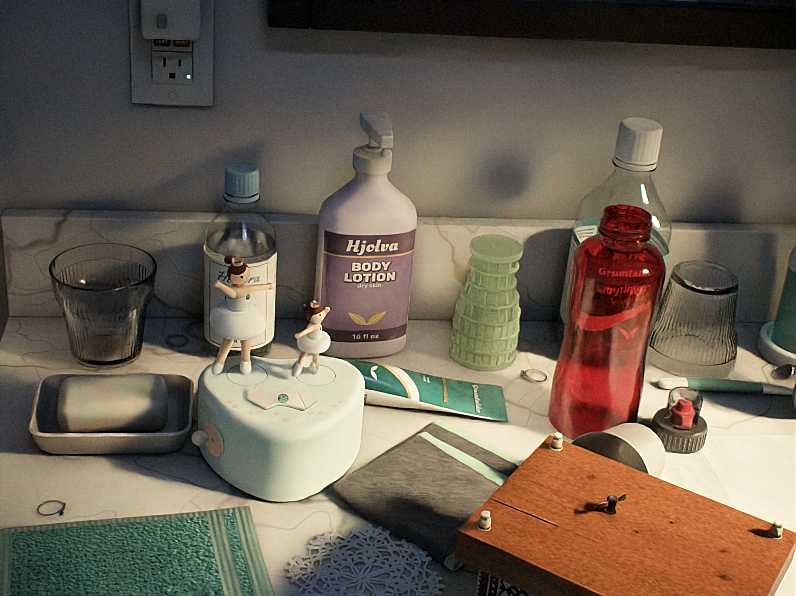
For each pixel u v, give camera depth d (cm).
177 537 84.5
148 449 93.0
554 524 76.2
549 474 80.9
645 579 72.2
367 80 106.1
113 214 107.9
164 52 102.0
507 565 73.9
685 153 113.3
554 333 115.8
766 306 120.1
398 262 104.8
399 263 104.9
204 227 108.5
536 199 113.7
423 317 115.8
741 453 100.1
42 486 89.2
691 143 112.9
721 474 97.2
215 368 91.3
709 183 115.2
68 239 107.5
